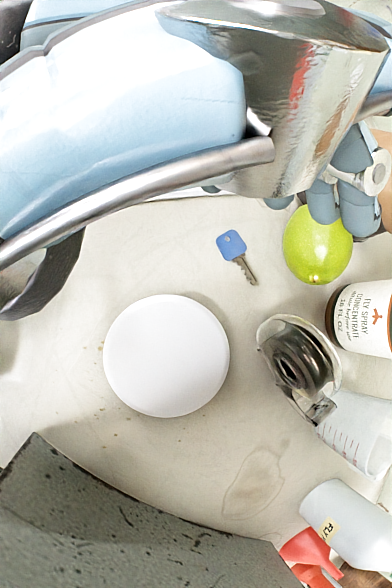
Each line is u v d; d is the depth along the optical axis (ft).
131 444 0.570
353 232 0.241
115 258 0.594
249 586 0.310
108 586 0.177
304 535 0.652
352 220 0.227
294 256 0.577
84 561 0.216
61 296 0.557
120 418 0.570
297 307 0.703
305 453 0.692
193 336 0.574
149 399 0.541
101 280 0.583
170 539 0.437
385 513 0.407
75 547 0.242
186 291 0.630
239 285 0.664
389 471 0.819
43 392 0.526
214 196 0.663
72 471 0.478
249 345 0.661
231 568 0.390
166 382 0.553
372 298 0.539
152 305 0.557
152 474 0.574
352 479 0.753
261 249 0.685
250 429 0.649
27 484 0.319
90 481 0.492
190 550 0.422
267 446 0.659
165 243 0.625
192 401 0.564
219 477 0.618
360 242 0.739
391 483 0.768
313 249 0.533
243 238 0.675
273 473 0.660
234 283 0.661
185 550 0.413
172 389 0.555
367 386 0.769
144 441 0.579
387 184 0.470
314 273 0.559
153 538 0.409
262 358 0.668
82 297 0.569
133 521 0.439
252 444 0.648
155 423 0.590
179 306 0.571
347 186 0.198
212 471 0.615
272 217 0.701
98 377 0.566
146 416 0.586
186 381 0.564
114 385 0.526
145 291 0.607
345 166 0.168
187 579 0.290
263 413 0.661
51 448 0.498
